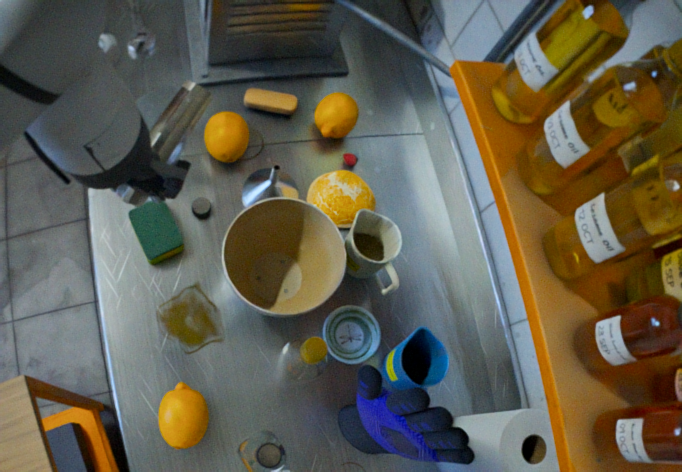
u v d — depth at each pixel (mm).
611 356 425
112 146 325
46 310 1591
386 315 915
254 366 858
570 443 468
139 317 821
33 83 185
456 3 738
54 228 1613
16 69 170
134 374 813
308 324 883
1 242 1565
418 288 933
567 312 478
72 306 1617
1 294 1556
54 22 165
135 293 823
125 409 806
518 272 484
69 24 172
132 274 823
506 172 477
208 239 856
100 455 1462
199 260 850
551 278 477
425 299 934
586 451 471
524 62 411
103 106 279
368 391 646
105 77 262
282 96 871
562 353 473
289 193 867
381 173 937
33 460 868
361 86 945
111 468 1469
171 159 499
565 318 477
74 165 326
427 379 879
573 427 470
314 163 909
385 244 881
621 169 517
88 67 247
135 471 802
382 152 941
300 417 868
